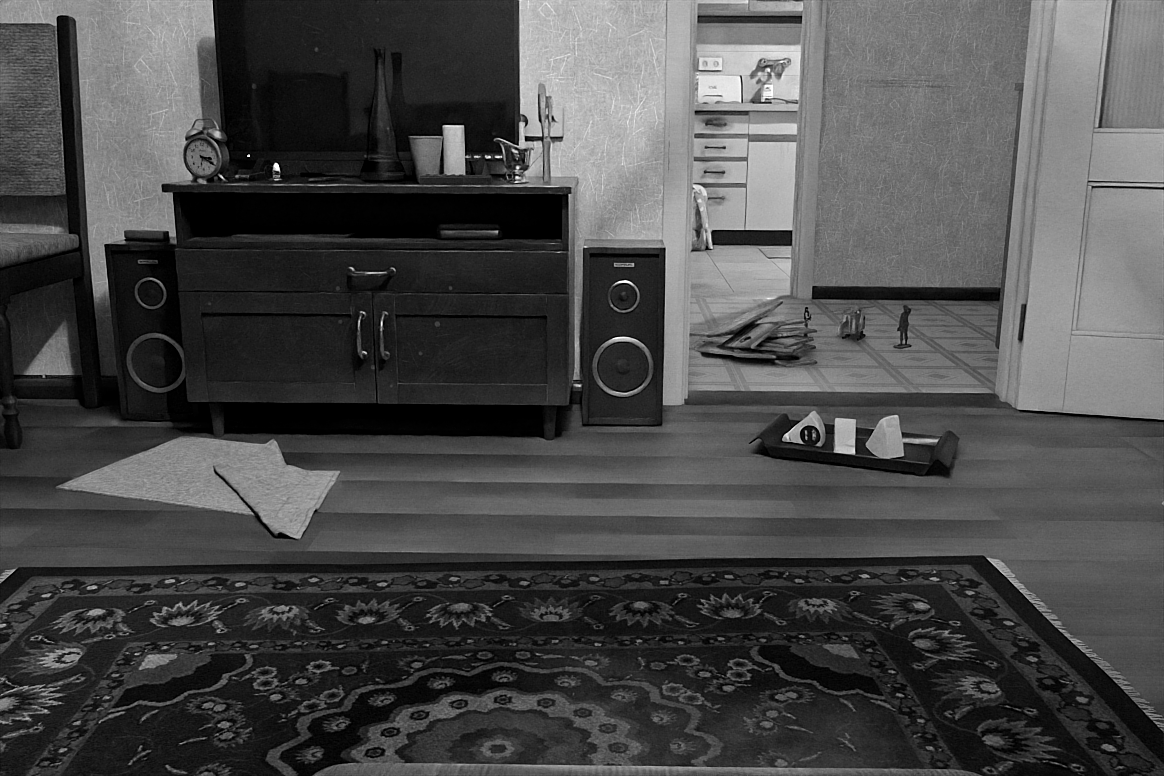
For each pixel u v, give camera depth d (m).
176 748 1.363
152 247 2.749
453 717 1.439
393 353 2.619
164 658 1.591
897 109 4.683
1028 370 2.960
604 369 2.810
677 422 2.880
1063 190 2.834
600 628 1.693
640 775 0.682
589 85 2.865
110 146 2.929
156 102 2.899
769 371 3.469
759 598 1.801
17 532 2.094
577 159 2.911
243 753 1.354
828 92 4.673
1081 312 2.902
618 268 2.749
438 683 1.525
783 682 1.532
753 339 3.548
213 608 1.754
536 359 2.623
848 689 1.514
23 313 3.043
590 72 2.857
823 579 1.877
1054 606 1.795
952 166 4.735
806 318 4.026
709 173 6.802
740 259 6.256
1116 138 2.772
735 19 7.105
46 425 2.824
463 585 1.846
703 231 6.617
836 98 4.678
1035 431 2.811
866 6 4.587
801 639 1.659
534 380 2.636
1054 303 2.902
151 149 2.928
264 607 1.759
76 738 1.384
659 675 1.550
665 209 2.924
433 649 1.623
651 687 1.517
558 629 1.689
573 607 1.765
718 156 6.776
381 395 2.644
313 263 2.571
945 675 1.553
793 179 6.800
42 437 2.718
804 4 4.657
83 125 2.917
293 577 1.875
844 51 4.631
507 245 2.571
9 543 2.040
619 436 2.750
